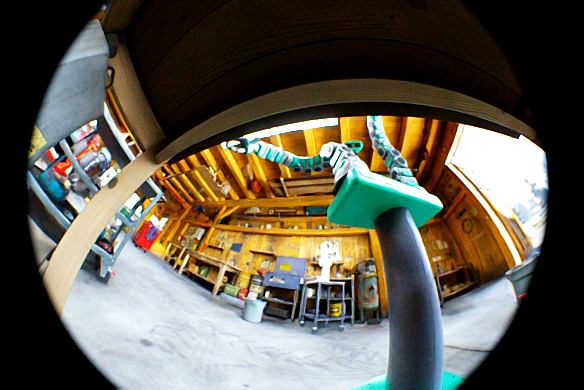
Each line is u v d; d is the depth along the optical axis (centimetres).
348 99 12.3
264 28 11.2
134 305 26.3
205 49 13.4
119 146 40.9
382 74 13.4
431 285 16.3
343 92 11.9
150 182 65.2
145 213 59.4
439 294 90.9
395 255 29.4
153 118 23.7
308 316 122.0
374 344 47.7
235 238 388.0
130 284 41.8
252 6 7.8
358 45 11.1
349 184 37.9
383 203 38.4
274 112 15.2
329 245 203.3
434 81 9.6
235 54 14.8
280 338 73.8
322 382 17.8
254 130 26.3
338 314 147.0
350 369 24.3
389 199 36.6
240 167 417.6
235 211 487.9
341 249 283.4
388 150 66.7
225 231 420.0
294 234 344.1
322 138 304.2
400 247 29.3
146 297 44.1
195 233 424.1
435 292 14.5
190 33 10.0
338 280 198.8
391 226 35.9
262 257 319.9
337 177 47.6
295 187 365.2
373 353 34.9
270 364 32.0
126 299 24.7
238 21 9.9
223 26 10.3
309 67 15.9
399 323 15.6
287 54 14.6
